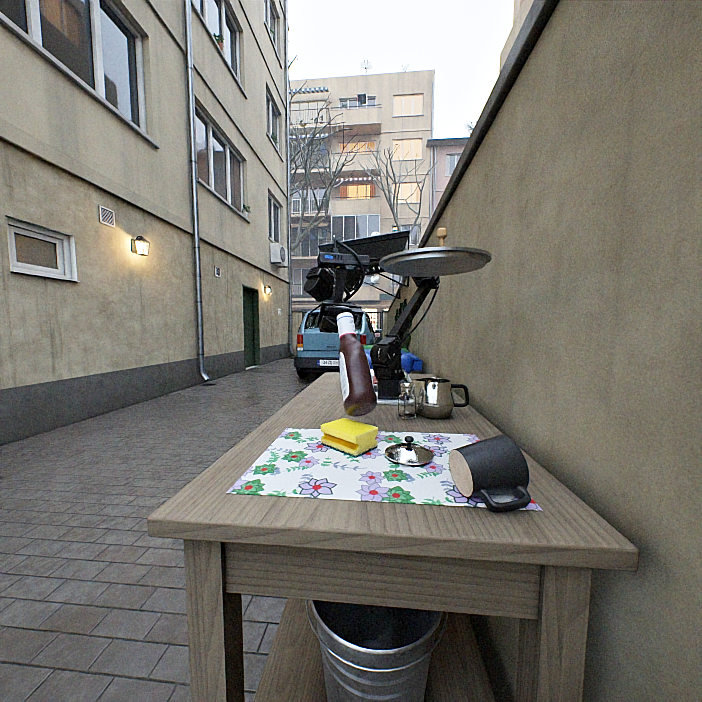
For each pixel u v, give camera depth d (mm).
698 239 297
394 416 834
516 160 697
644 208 358
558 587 376
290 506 412
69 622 1057
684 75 312
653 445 343
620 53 396
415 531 362
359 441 568
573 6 495
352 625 747
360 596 411
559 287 525
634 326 370
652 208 347
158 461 2332
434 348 1707
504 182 764
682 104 314
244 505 414
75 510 1705
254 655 952
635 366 368
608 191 415
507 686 717
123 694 850
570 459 491
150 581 1229
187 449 2564
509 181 734
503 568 389
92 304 3458
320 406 939
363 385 593
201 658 433
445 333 1427
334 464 537
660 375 335
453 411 886
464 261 493
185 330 5121
